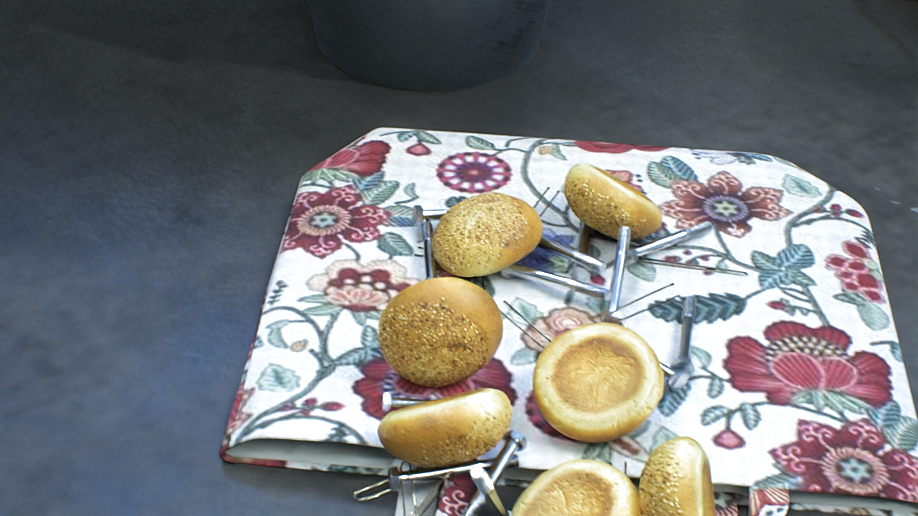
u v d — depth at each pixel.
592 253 1.007
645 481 0.779
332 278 0.976
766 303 0.969
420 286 0.858
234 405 0.886
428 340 0.854
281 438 0.844
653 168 1.092
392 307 0.862
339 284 0.971
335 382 0.891
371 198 1.052
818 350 0.931
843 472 0.846
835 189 1.087
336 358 0.912
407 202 1.050
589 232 1.014
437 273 0.983
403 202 1.049
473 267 0.956
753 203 1.061
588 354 0.854
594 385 0.847
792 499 0.847
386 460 0.862
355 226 1.023
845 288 0.984
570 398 0.844
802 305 0.968
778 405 0.888
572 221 1.036
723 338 0.938
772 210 1.054
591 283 0.979
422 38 1.166
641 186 1.073
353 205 1.044
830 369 0.917
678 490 0.761
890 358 0.933
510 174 1.081
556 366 0.852
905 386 0.916
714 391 0.898
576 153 1.107
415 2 1.140
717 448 0.858
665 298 0.969
